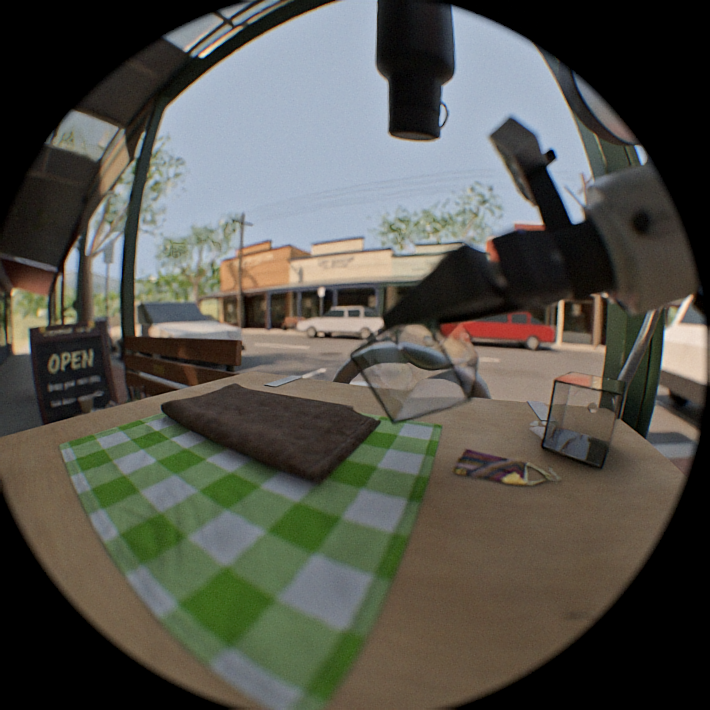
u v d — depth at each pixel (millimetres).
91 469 161
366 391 466
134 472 176
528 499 152
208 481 185
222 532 133
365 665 58
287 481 196
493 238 109
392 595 95
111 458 187
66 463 155
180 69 929
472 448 244
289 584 101
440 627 73
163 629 58
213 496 167
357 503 171
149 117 1164
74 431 220
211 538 126
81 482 139
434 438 272
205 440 256
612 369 390
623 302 111
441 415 342
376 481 198
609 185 73
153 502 146
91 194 1860
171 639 54
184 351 827
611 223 81
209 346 758
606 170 293
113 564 82
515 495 161
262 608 85
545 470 184
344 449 237
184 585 87
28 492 95
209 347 758
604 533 92
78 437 209
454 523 144
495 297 113
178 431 271
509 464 202
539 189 119
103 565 78
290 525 147
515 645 51
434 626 74
